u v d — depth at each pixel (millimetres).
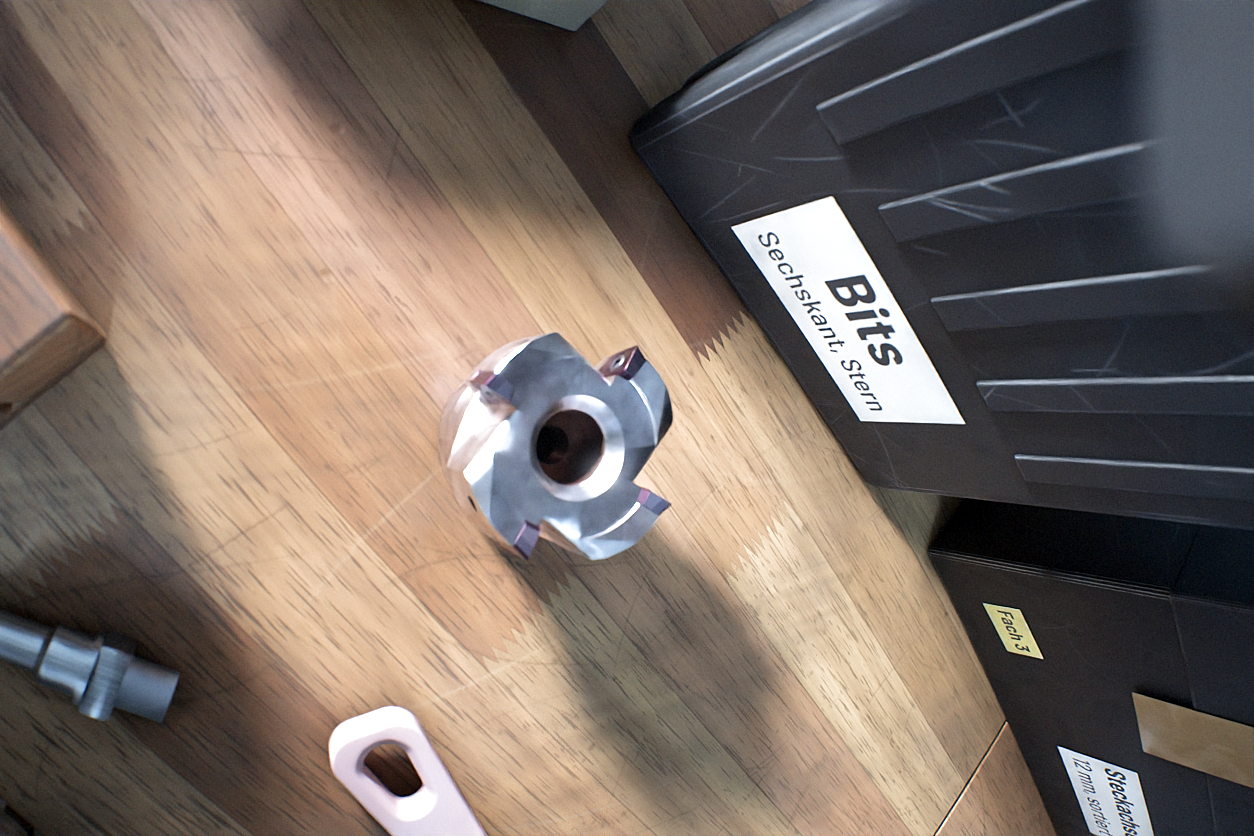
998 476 244
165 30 180
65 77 168
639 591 258
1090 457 206
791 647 294
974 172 167
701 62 269
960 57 146
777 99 192
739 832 283
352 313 209
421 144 218
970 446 243
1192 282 144
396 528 216
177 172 184
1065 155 147
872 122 175
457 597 225
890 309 222
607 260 250
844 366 259
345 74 206
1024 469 229
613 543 197
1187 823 304
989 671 357
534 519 187
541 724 240
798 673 296
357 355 210
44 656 156
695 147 227
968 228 181
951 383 227
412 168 217
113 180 176
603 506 197
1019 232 170
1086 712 316
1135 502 205
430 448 221
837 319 243
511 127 232
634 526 200
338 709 207
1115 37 120
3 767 161
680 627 267
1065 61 131
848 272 223
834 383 271
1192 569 235
